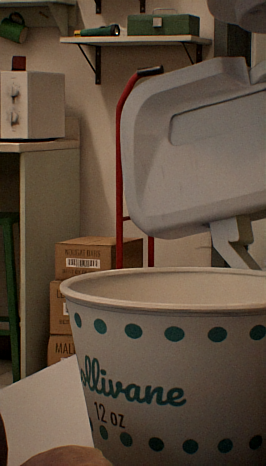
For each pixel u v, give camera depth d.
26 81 4.417
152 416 0.436
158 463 0.440
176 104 0.587
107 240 4.480
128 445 0.445
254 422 0.439
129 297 0.511
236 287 0.514
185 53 4.669
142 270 0.515
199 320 0.422
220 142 0.578
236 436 0.437
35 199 4.470
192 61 4.563
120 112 4.217
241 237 0.581
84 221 4.884
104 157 4.828
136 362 0.432
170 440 0.436
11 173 4.924
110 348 0.438
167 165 0.589
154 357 0.429
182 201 0.584
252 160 0.570
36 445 0.492
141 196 0.592
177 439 0.436
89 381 0.455
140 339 0.429
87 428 0.519
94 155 4.842
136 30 4.470
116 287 0.508
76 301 0.449
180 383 0.429
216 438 0.435
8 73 4.439
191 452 0.437
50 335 4.399
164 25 4.434
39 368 4.567
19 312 5.027
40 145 4.491
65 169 4.716
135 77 4.182
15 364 4.541
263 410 0.440
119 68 4.770
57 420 0.532
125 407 0.441
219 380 0.429
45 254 4.574
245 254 0.590
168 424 0.435
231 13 0.599
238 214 0.575
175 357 0.427
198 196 0.580
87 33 4.580
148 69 4.160
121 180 4.242
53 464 0.317
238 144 0.574
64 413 0.544
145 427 0.438
